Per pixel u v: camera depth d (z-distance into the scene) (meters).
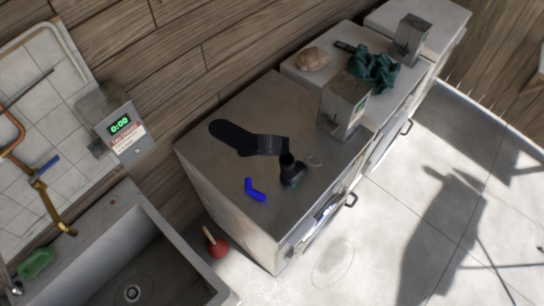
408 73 1.349
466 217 1.826
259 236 1.064
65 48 0.591
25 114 0.605
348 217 1.853
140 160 1.086
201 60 1.028
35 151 0.682
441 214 1.846
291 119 1.182
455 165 2.058
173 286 1.129
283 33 1.316
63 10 0.549
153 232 1.183
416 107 2.172
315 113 1.199
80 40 0.631
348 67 1.334
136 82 0.860
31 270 0.802
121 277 1.138
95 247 0.926
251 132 1.147
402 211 1.867
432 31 1.600
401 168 2.048
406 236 1.772
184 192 1.487
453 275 1.616
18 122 0.580
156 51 0.849
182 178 1.397
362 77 1.236
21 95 0.554
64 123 0.718
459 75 2.325
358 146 1.111
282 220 0.954
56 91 0.646
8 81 0.526
